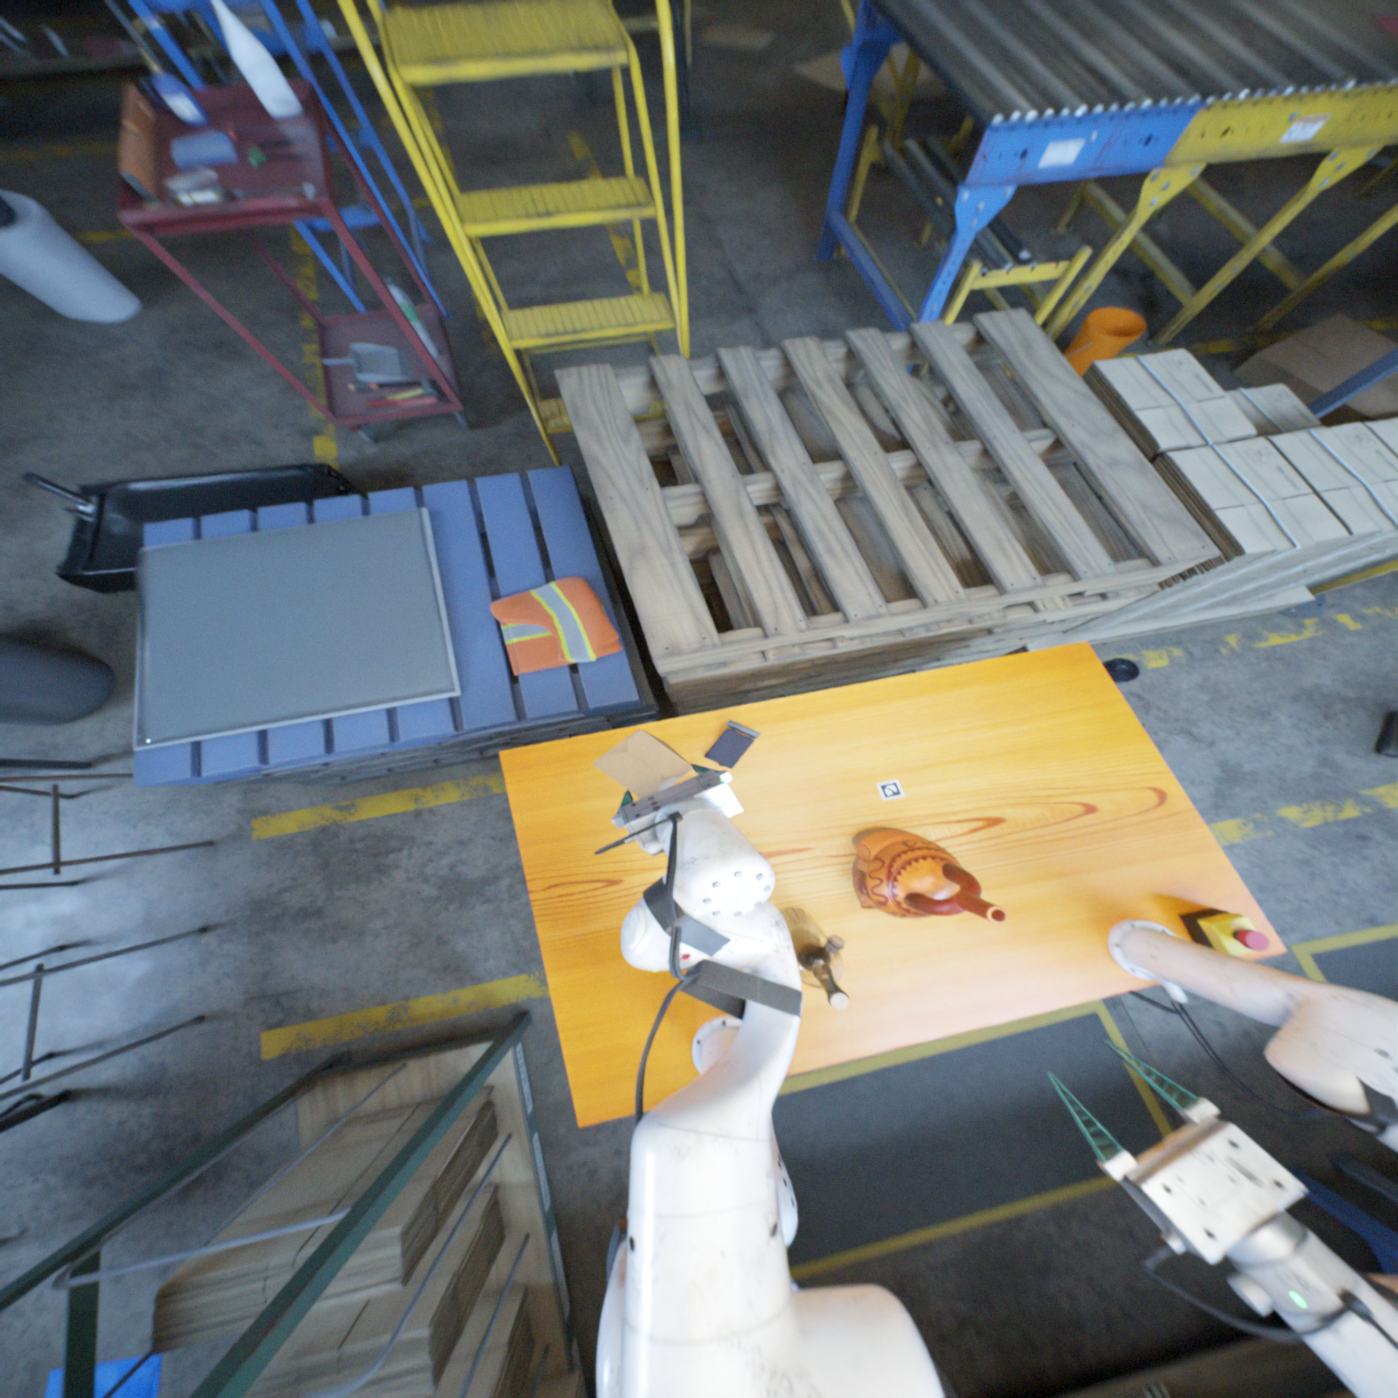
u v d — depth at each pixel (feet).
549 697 3.522
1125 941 2.440
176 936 4.445
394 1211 2.867
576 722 4.346
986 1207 4.046
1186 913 2.525
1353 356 6.851
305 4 5.497
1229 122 4.698
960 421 4.343
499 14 3.853
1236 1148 1.281
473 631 3.682
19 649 4.697
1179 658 5.697
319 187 4.153
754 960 1.146
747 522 2.928
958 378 3.327
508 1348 3.182
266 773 3.808
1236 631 5.814
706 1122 0.799
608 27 3.810
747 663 3.187
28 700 4.752
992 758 2.784
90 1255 2.505
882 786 2.724
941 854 2.138
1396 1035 1.516
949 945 2.472
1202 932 2.422
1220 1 5.083
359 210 5.989
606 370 3.309
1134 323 6.315
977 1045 4.413
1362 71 4.683
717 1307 0.632
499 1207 3.703
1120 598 3.382
